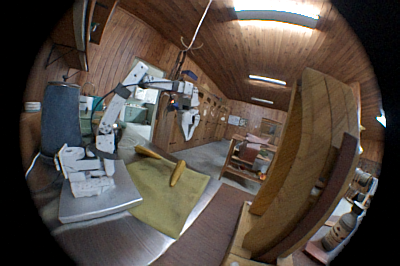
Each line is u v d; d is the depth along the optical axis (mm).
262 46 1392
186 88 233
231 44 1680
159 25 1294
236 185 1703
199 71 3366
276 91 3135
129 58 1340
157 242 85
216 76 3745
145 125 4842
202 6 818
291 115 131
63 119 101
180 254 76
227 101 6903
